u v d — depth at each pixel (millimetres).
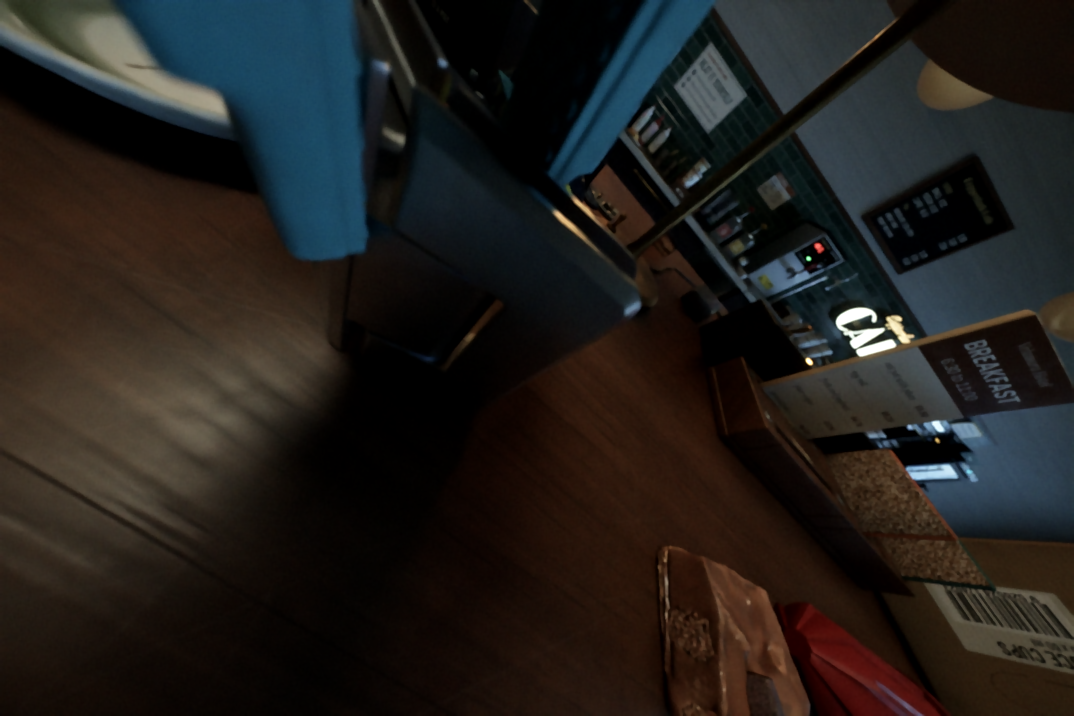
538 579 94
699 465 206
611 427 161
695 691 96
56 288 60
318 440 75
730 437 252
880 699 124
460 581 80
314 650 58
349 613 64
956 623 281
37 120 71
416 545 78
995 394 216
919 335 1925
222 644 52
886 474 281
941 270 1698
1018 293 1624
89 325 60
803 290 2048
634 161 1538
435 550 80
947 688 272
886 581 280
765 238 1955
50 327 57
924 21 144
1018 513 2387
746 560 184
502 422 115
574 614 96
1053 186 1364
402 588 71
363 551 70
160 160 83
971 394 223
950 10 194
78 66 64
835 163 1614
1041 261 1519
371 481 78
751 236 1736
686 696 97
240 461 64
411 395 97
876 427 271
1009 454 2145
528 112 51
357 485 76
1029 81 176
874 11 1283
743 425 245
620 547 123
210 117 78
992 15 182
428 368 86
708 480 204
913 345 219
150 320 66
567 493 119
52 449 51
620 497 138
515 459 111
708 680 96
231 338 74
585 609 99
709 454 227
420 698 64
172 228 77
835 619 227
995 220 1491
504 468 106
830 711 125
